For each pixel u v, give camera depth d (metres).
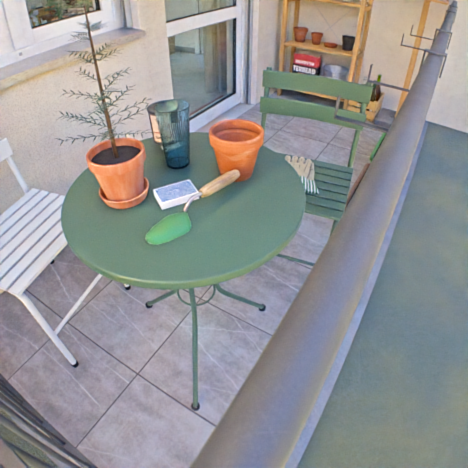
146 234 0.699
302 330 0.199
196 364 1.096
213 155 0.949
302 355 0.188
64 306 1.414
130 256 0.666
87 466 0.868
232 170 0.800
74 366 1.204
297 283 1.518
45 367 1.205
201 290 1.489
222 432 0.161
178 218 0.728
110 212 0.766
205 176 0.872
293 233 0.725
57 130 1.435
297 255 1.643
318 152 2.371
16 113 1.237
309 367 0.184
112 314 1.391
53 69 1.301
